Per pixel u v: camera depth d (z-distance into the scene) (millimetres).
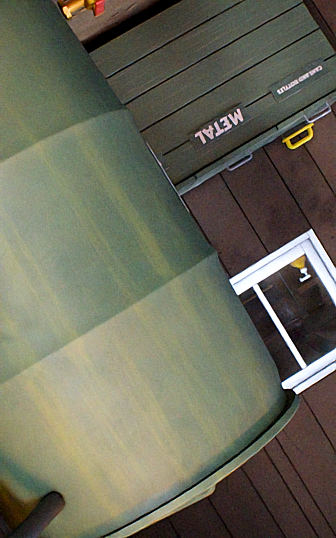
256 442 1583
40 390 1521
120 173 1611
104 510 1541
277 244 4617
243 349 1652
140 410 1526
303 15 4182
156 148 4119
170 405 1538
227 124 4138
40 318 1515
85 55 1723
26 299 1515
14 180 1523
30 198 1525
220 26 4156
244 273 4604
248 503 4566
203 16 4152
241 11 4164
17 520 1638
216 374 1586
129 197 1604
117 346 1526
